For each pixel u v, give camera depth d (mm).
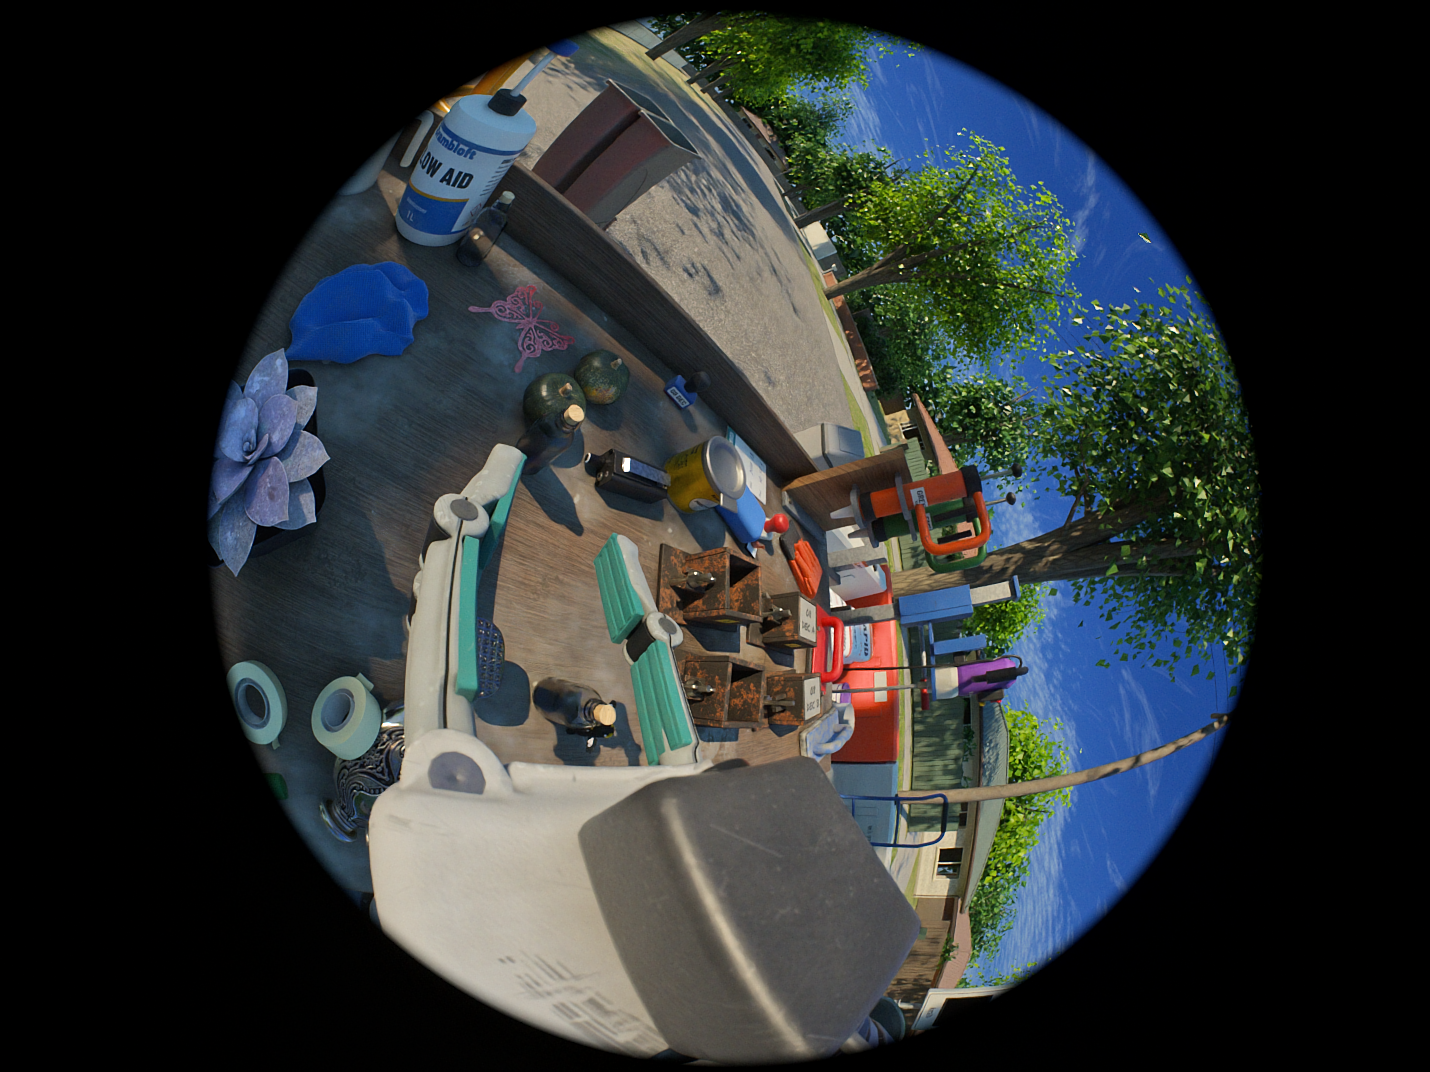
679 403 529
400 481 191
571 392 307
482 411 263
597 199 1051
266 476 57
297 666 92
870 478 739
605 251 334
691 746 80
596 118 673
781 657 653
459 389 241
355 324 124
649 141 802
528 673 261
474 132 90
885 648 2283
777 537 745
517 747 228
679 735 80
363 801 85
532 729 246
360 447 159
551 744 256
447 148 90
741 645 550
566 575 321
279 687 71
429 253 190
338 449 141
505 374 286
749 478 687
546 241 303
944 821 1294
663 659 102
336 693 108
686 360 522
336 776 79
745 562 473
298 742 72
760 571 492
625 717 336
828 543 1566
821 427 2364
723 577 421
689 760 78
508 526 276
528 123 121
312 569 118
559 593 310
